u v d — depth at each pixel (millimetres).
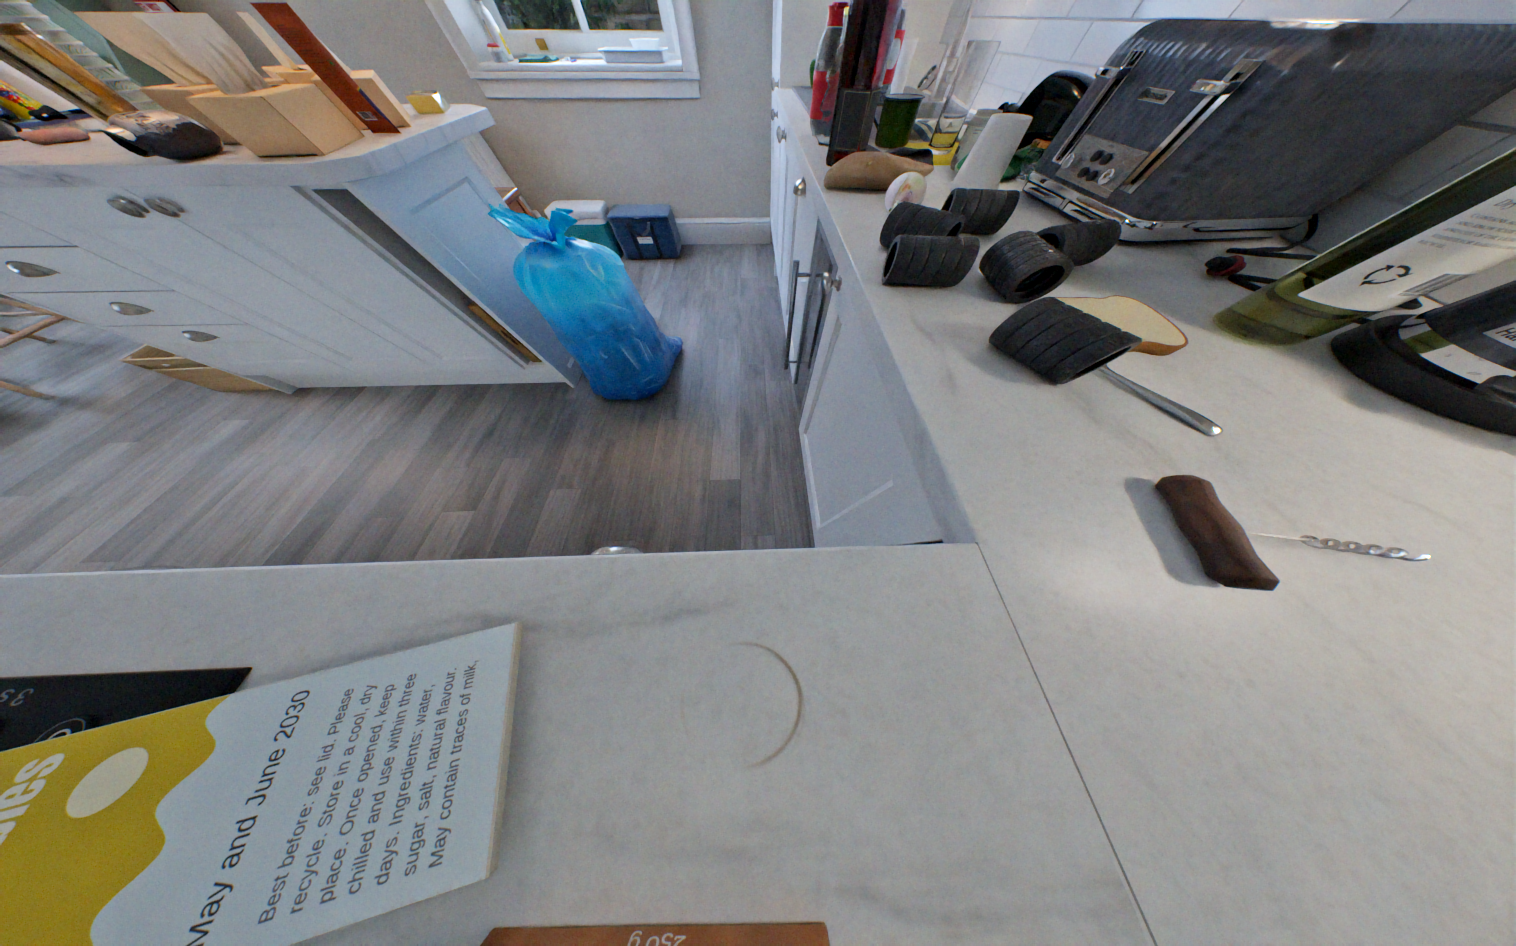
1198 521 170
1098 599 159
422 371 1284
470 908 104
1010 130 422
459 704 124
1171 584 164
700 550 1005
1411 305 310
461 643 136
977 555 172
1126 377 257
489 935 99
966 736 129
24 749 119
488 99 1586
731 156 1842
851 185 513
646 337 1163
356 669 132
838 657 145
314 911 95
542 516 1070
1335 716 133
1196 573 167
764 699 135
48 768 116
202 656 144
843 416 544
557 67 1476
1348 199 372
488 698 125
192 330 1032
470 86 1541
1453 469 206
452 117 873
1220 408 237
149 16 491
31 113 792
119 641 147
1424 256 204
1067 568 168
